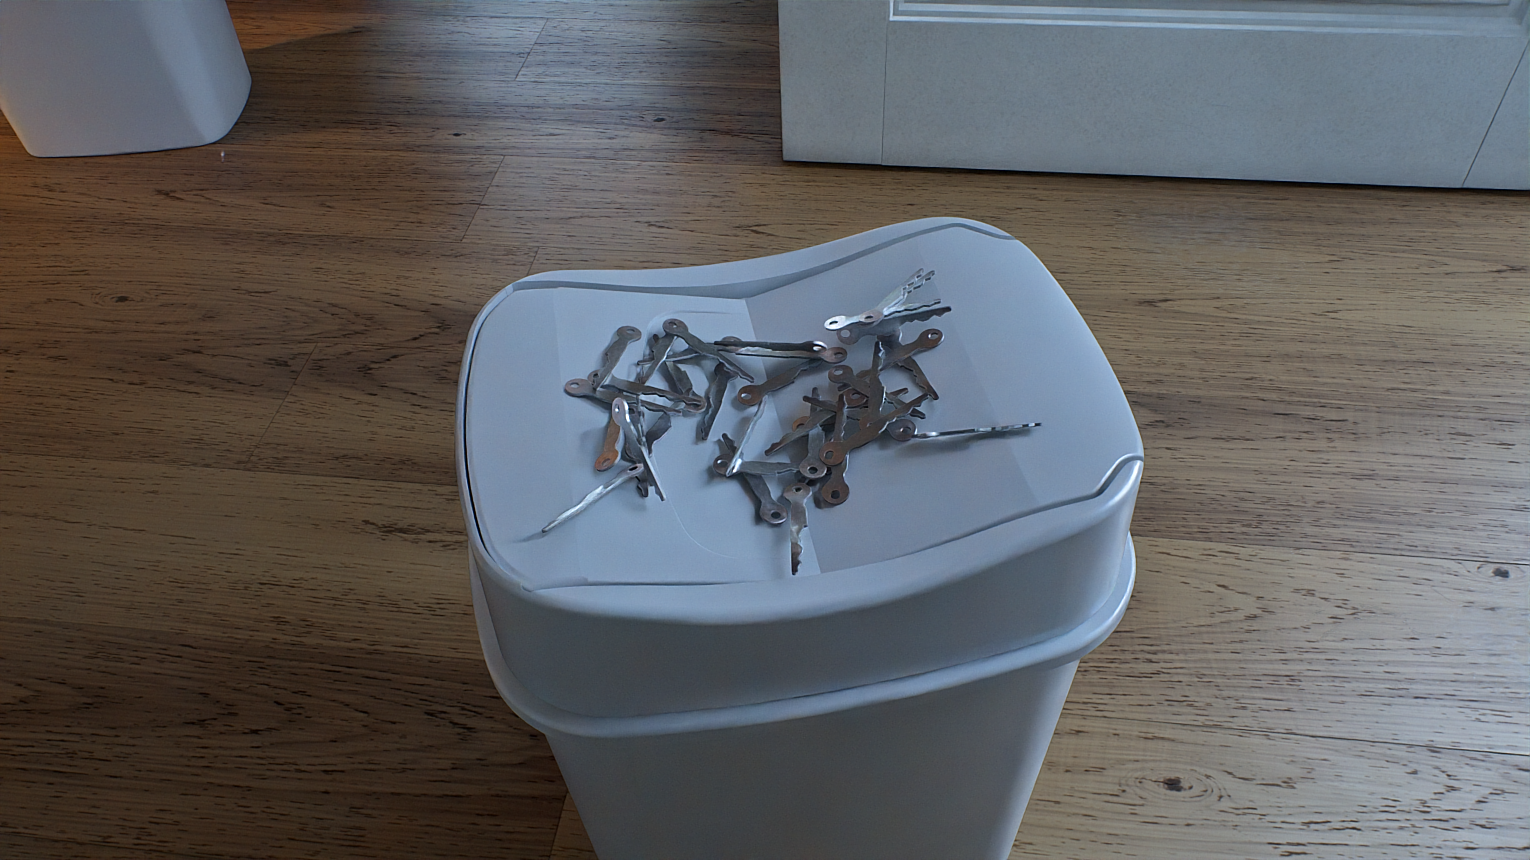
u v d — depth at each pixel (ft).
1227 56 4.277
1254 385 3.875
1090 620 1.827
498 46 5.695
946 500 1.718
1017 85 4.463
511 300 2.006
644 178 4.853
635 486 1.740
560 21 5.854
